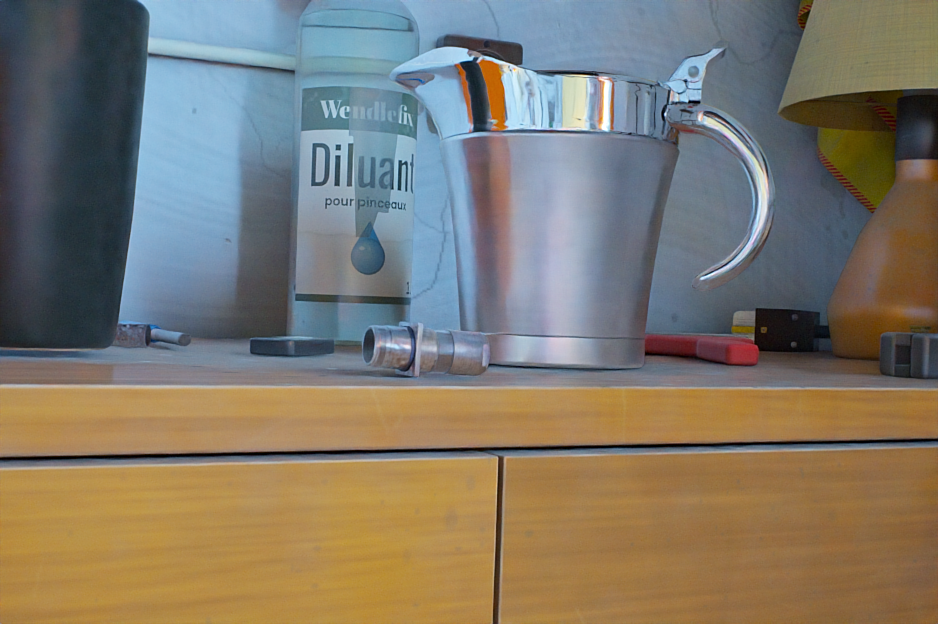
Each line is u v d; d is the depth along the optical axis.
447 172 0.608
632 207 0.579
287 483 0.410
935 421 0.541
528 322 0.577
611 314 0.582
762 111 1.052
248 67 0.862
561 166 0.565
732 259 0.600
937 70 0.802
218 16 0.852
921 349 0.613
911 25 0.815
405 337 0.470
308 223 0.794
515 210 0.574
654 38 1.004
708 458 0.482
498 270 0.582
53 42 0.512
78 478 0.381
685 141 1.019
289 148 0.876
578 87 0.563
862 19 0.837
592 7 0.979
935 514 0.533
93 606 0.384
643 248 0.590
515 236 0.575
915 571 0.529
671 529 0.475
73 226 0.523
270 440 0.414
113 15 0.528
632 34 0.995
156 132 0.837
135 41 0.541
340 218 0.787
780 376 0.593
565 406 0.462
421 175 0.920
